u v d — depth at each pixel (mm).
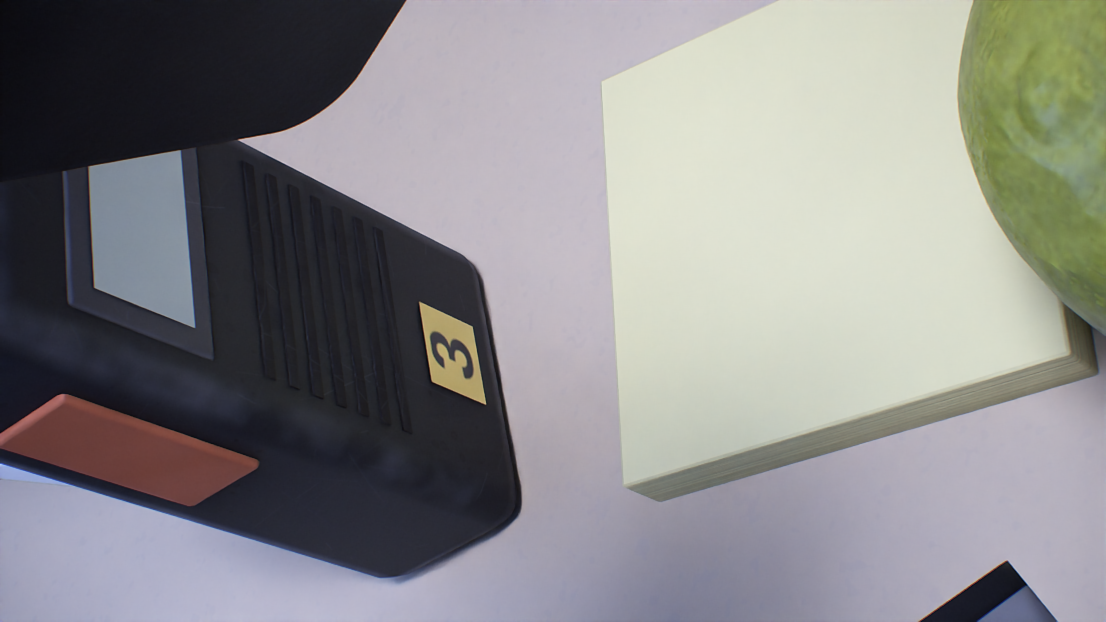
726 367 282
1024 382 255
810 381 271
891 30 283
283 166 300
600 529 301
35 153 103
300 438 274
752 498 284
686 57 309
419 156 360
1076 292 197
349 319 293
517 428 320
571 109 337
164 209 268
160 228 265
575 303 321
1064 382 255
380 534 304
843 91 285
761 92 296
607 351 312
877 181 275
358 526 300
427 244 324
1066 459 253
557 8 348
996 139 195
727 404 280
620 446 291
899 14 283
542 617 303
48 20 94
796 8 296
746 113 296
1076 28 182
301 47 113
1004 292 255
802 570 274
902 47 280
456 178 351
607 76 334
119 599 375
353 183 370
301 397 275
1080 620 244
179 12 101
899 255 269
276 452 273
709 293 289
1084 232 188
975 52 198
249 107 115
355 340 292
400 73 372
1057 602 247
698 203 296
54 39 96
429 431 297
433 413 301
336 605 335
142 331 252
